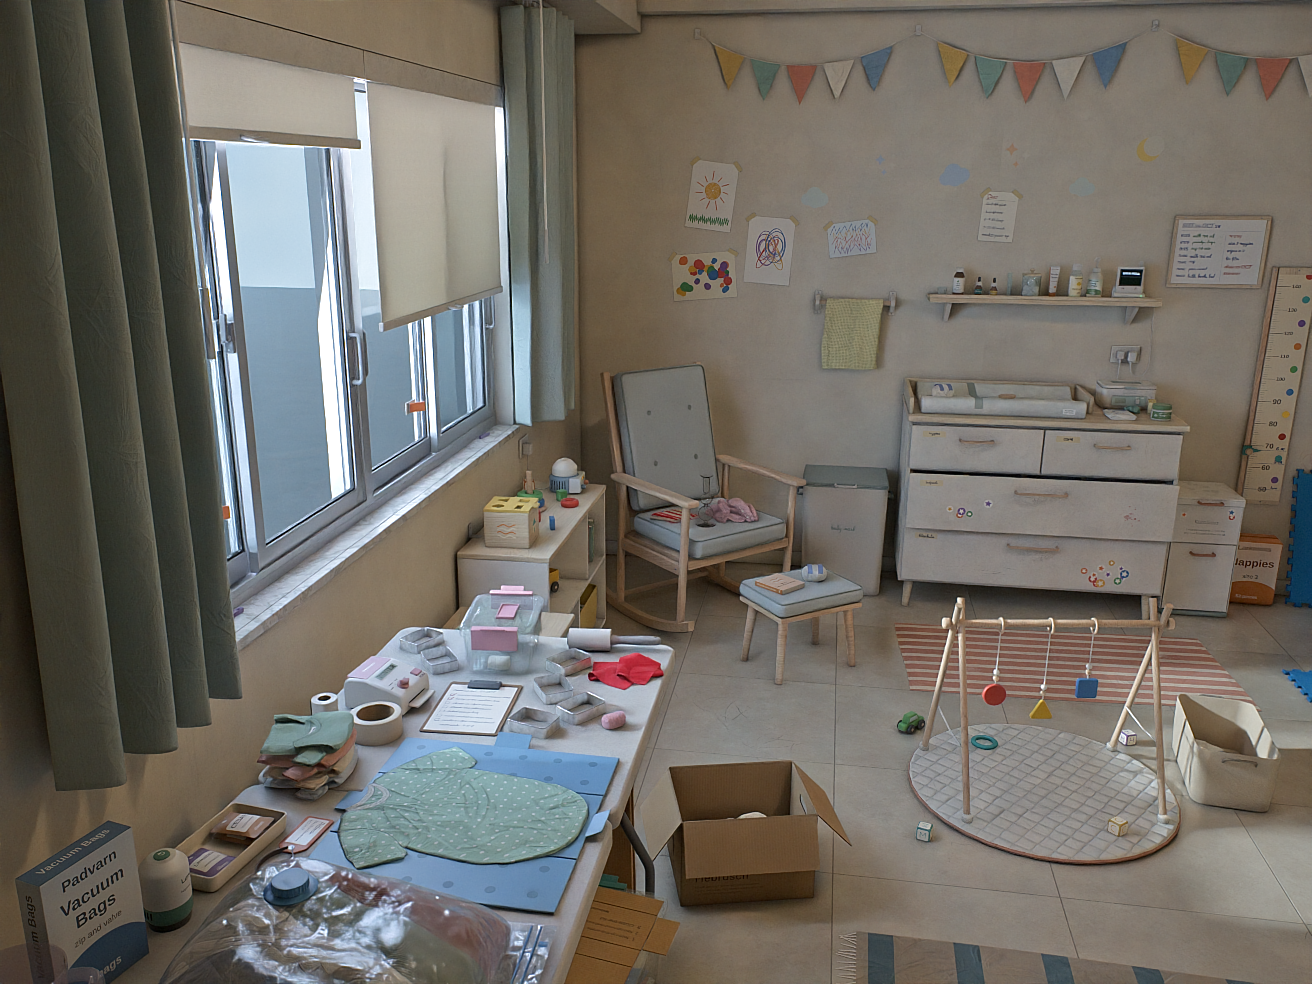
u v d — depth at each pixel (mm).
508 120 3929
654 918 2477
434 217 3415
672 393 4849
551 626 3517
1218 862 3125
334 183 2869
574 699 2375
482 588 3707
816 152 4937
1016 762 3603
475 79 3685
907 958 2724
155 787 2095
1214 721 3709
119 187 1650
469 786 2048
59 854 1505
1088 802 3377
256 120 2362
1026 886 3012
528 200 3969
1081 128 4736
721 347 5249
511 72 3874
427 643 2654
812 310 5131
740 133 4967
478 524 3943
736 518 4655
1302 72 4523
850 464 5303
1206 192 4726
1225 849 3186
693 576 5197
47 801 1804
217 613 1939
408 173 3195
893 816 3334
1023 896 2970
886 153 4890
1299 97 4573
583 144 5093
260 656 2458
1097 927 2850
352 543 2915
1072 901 2951
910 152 4873
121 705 1792
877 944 2772
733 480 5421
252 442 2528
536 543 3781
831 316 5050
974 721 3919
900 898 2957
